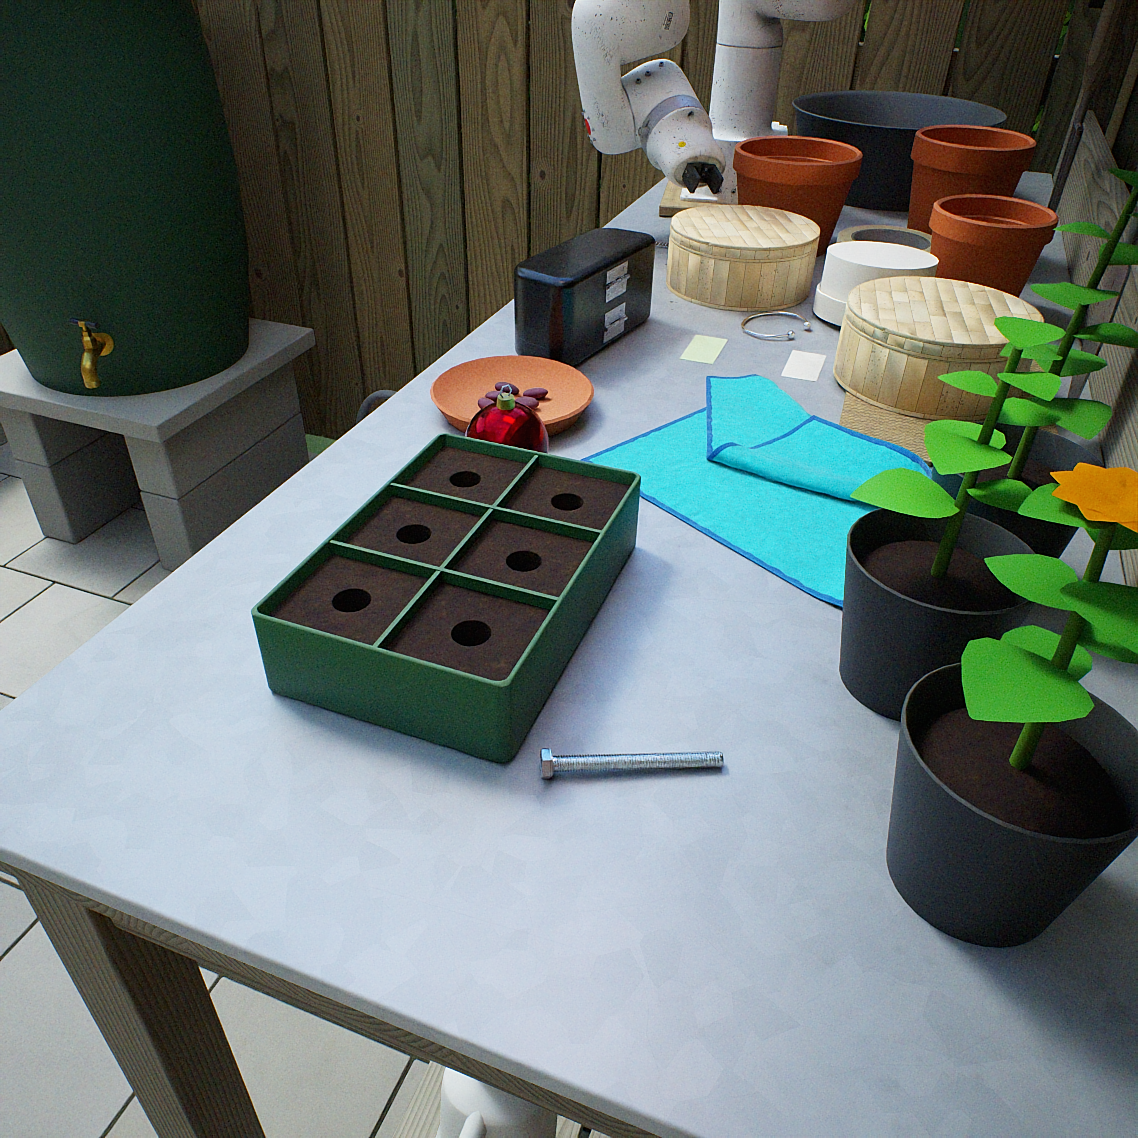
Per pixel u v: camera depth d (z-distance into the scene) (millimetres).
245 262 1881
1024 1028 334
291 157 1997
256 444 2071
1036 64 1435
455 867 385
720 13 1098
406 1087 1153
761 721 456
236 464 2017
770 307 911
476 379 754
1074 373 480
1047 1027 334
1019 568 318
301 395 2360
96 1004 522
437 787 419
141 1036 525
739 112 1134
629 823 404
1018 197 1287
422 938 358
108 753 432
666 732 449
